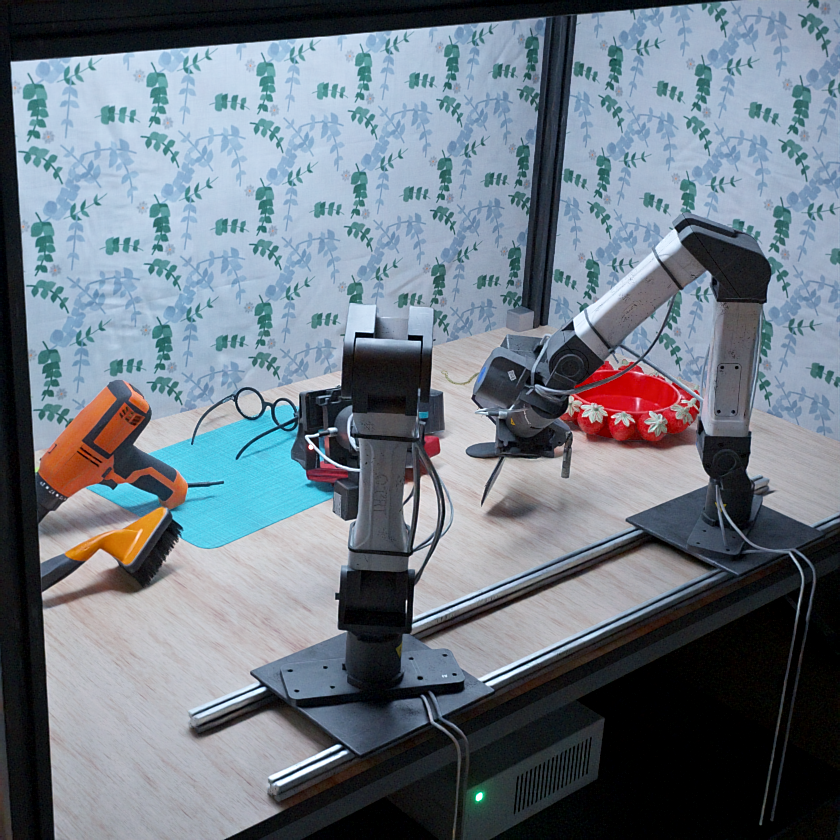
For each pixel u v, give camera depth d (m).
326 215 2.443
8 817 1.254
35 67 2.013
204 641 1.765
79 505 2.068
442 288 2.684
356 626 1.612
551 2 1.356
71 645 1.743
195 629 1.789
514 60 2.611
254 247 2.366
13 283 1.086
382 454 1.523
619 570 1.979
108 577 1.891
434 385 2.544
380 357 1.478
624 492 2.198
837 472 2.304
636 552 2.028
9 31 1.028
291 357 2.497
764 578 1.988
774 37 2.330
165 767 1.542
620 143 2.615
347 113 2.400
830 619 3.300
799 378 2.443
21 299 1.095
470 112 2.583
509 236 2.757
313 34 1.190
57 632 1.767
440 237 2.637
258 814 1.481
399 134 2.490
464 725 1.646
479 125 2.608
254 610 1.836
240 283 2.371
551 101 2.662
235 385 2.436
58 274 2.144
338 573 1.931
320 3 1.184
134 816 1.468
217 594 1.866
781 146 2.366
